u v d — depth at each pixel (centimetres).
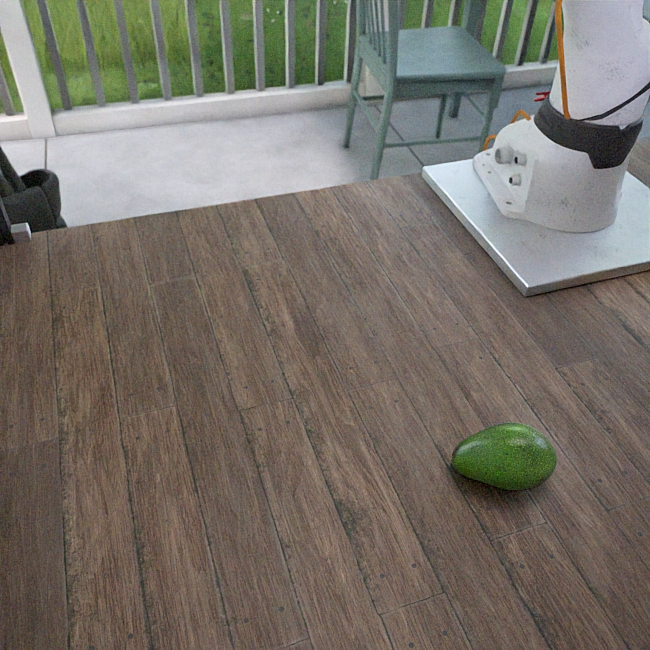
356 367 68.2
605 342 71.9
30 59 245.2
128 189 240.4
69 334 70.6
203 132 274.3
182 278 78.0
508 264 79.1
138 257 80.8
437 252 83.2
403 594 50.7
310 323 72.9
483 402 65.1
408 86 215.6
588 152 77.8
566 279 77.3
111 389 65.1
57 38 335.9
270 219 87.6
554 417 64.0
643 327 73.9
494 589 51.2
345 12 388.4
